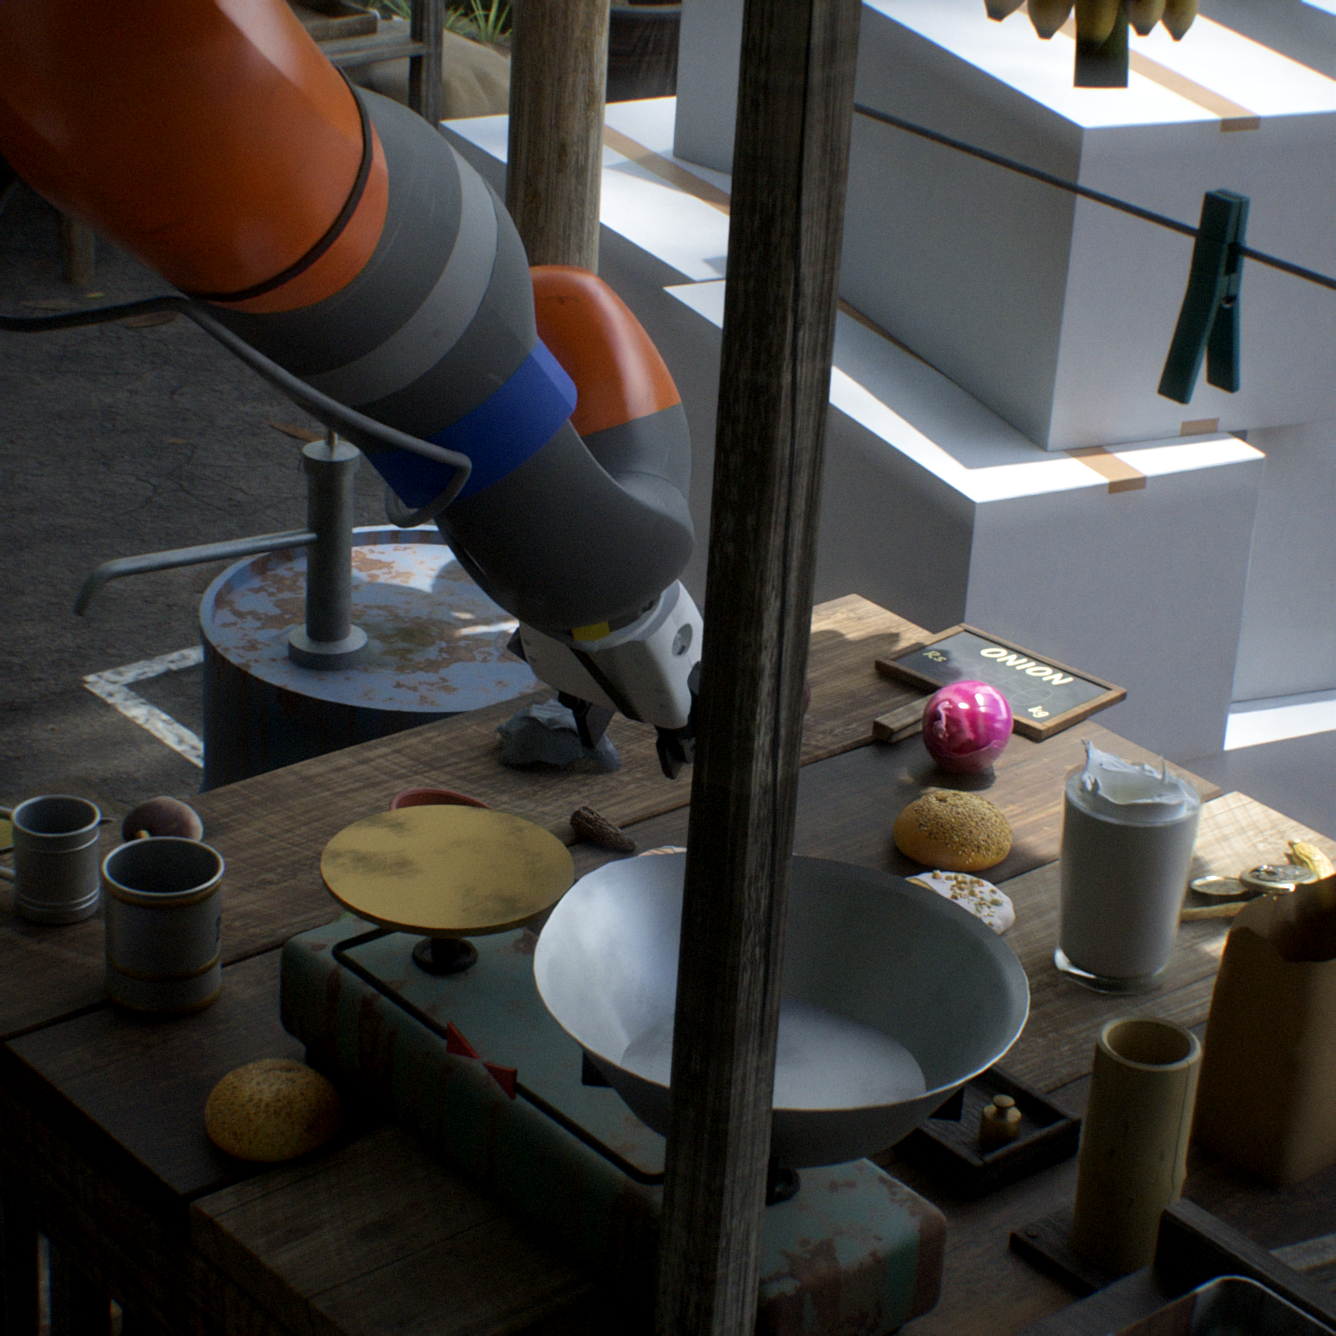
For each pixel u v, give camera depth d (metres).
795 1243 1.645
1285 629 3.291
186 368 5.206
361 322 1.459
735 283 1.201
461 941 1.881
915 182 3.219
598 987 1.681
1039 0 2.219
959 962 1.695
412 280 1.464
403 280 1.458
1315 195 3.054
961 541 2.961
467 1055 1.727
